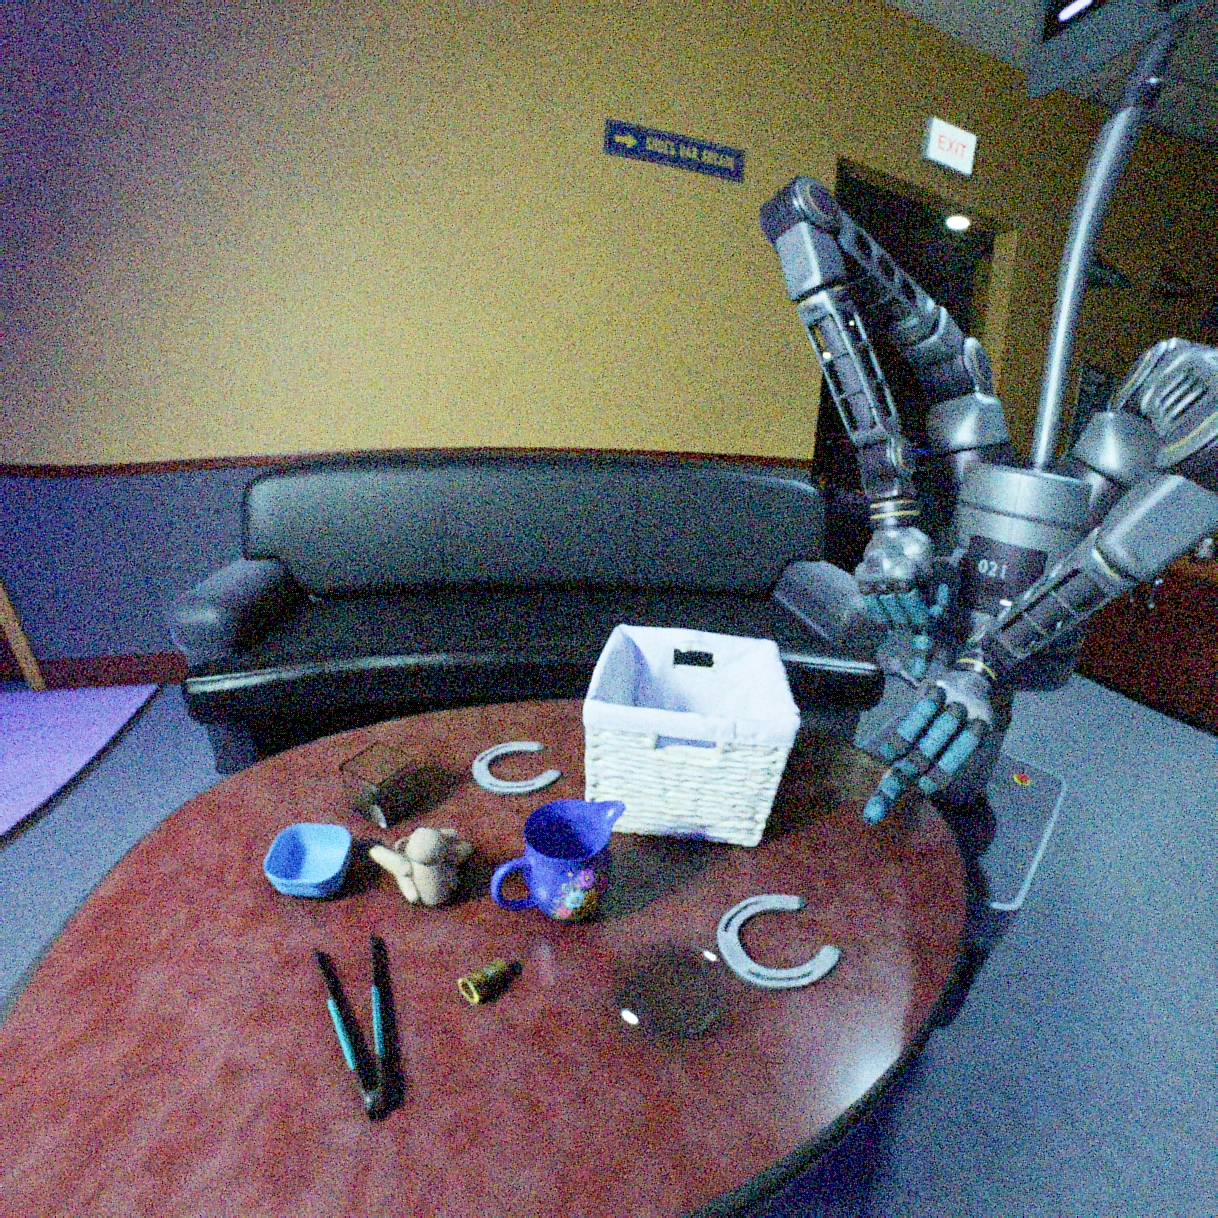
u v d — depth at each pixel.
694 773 0.670
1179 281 2.994
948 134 2.116
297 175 1.515
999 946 1.045
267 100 1.419
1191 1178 0.715
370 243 1.679
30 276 1.392
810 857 0.689
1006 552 0.886
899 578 0.805
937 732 0.676
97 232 1.401
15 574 1.621
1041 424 0.925
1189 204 2.791
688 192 1.945
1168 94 2.343
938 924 0.566
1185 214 2.810
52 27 1.284
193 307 1.551
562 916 0.555
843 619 1.613
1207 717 1.928
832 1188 0.654
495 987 0.488
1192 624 1.968
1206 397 0.480
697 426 2.313
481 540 1.885
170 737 1.610
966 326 6.797
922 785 0.704
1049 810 1.104
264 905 0.536
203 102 1.380
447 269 1.799
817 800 0.806
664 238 1.990
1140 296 2.933
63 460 1.561
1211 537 4.308
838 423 17.281
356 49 1.443
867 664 1.538
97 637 1.783
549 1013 0.466
